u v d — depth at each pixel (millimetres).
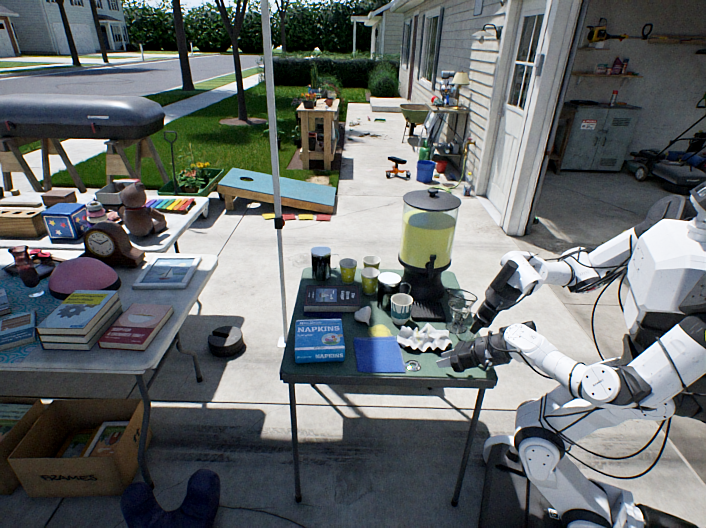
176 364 2336
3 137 3954
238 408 2070
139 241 2038
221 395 2142
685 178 5178
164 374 2265
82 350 1326
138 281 1674
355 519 1604
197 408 2064
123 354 1317
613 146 5880
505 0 4244
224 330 2482
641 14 5467
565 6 3109
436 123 6608
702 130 5813
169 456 1825
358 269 1891
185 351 1992
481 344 1161
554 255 3658
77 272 1560
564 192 5233
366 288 1684
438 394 2183
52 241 2015
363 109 11102
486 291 1246
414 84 10457
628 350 1075
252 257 3492
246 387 2195
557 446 1204
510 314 2844
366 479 1751
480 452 1879
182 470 1768
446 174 5822
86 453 1679
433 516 1621
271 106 1857
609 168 6032
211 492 1513
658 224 1006
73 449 1764
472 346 1191
